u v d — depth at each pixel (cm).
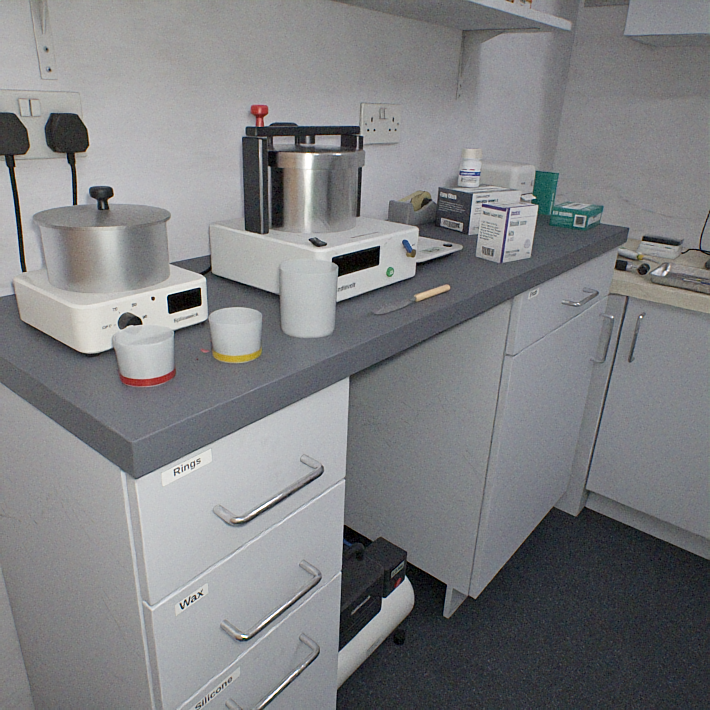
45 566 76.0
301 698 86.7
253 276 87.5
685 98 186.0
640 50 190.2
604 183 208.0
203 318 73.8
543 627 144.8
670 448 161.5
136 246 65.8
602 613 149.6
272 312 79.9
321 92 118.2
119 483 54.2
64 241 63.6
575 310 137.6
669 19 158.1
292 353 67.4
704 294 146.3
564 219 144.2
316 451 72.5
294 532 73.7
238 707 71.5
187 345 68.4
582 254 126.0
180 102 95.0
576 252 122.7
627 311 158.7
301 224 86.5
